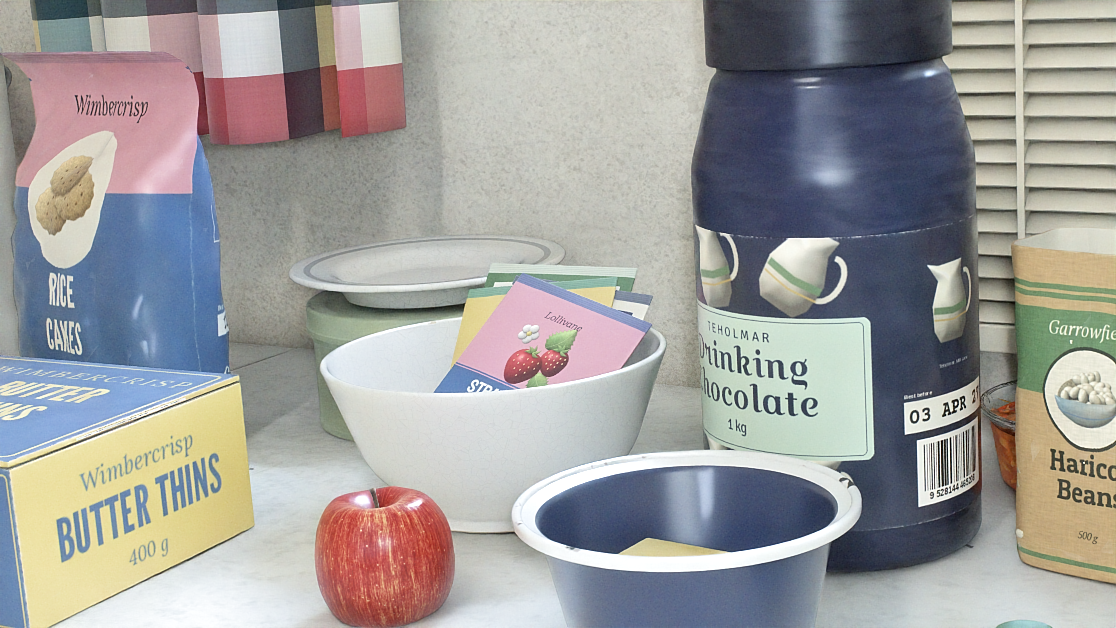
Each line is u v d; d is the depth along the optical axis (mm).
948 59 1036
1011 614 784
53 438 847
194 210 1074
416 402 877
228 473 944
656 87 1166
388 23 1177
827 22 795
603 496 812
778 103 809
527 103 1223
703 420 886
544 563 884
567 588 739
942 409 833
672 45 1153
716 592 707
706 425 879
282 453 1100
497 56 1229
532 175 1233
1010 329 1044
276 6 1152
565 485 803
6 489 817
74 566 851
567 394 879
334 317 1100
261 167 1368
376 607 802
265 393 1251
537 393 872
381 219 1314
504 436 881
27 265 1114
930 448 832
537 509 775
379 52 1172
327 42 1203
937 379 828
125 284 1064
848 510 734
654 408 1148
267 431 1152
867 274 807
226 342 1106
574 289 1002
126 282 1064
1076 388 800
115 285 1067
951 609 794
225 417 939
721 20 825
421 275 1173
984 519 905
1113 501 798
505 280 1042
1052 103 1010
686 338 1192
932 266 817
